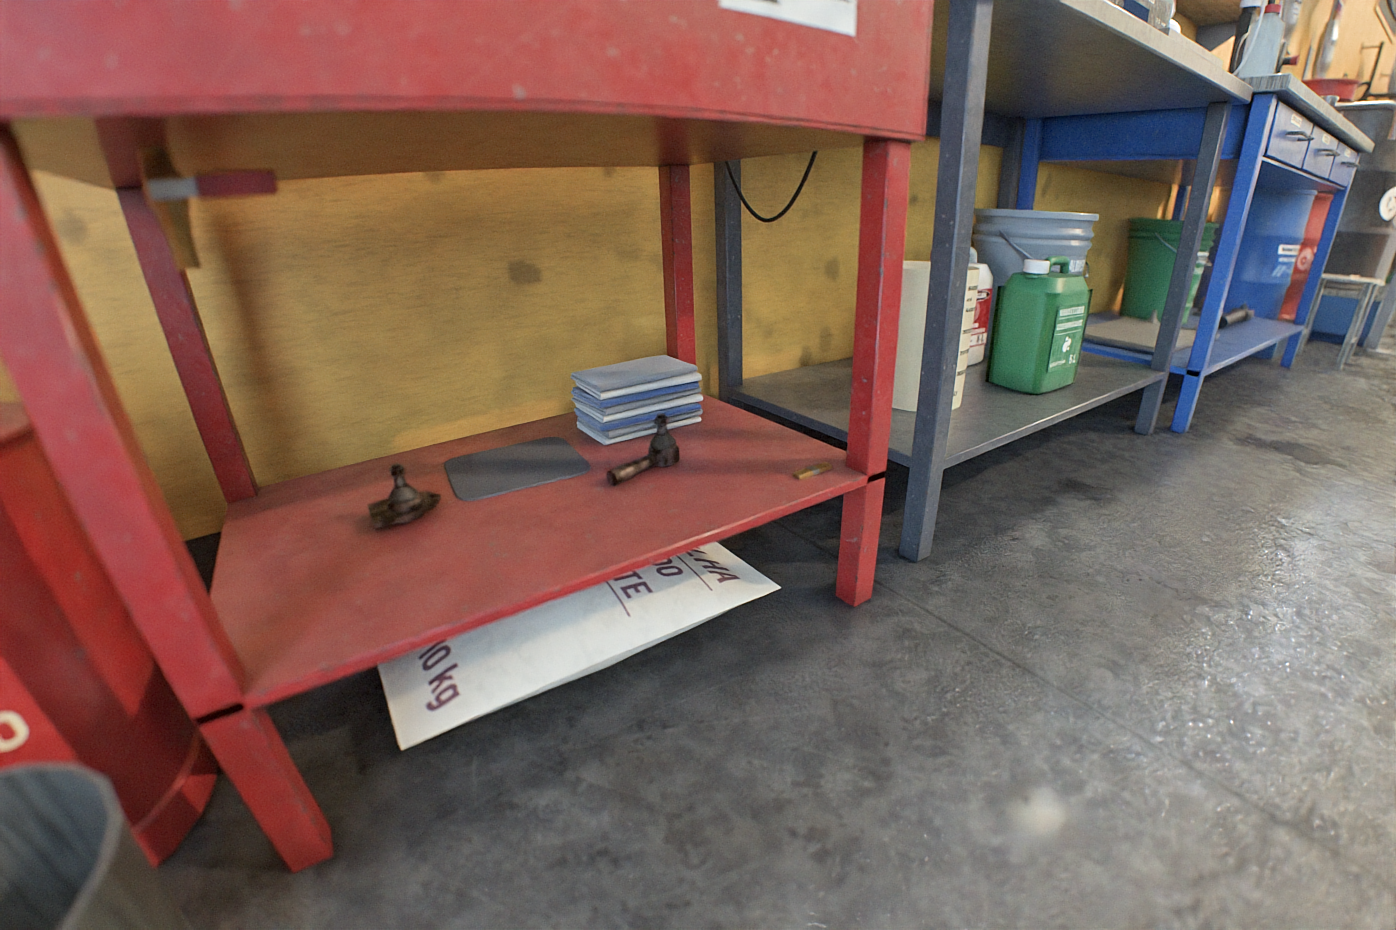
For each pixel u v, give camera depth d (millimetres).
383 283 900
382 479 812
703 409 1049
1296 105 1256
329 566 607
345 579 585
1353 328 2144
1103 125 1497
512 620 734
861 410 766
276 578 586
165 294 635
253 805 462
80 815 348
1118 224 2224
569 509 719
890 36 553
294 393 878
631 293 1159
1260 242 2295
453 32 355
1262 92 1163
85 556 469
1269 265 2313
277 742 480
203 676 409
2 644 386
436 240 923
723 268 1190
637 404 905
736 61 474
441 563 612
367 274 881
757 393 1249
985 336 1444
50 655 420
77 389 313
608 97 428
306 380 882
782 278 1356
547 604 753
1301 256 2511
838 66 532
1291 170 1435
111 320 710
